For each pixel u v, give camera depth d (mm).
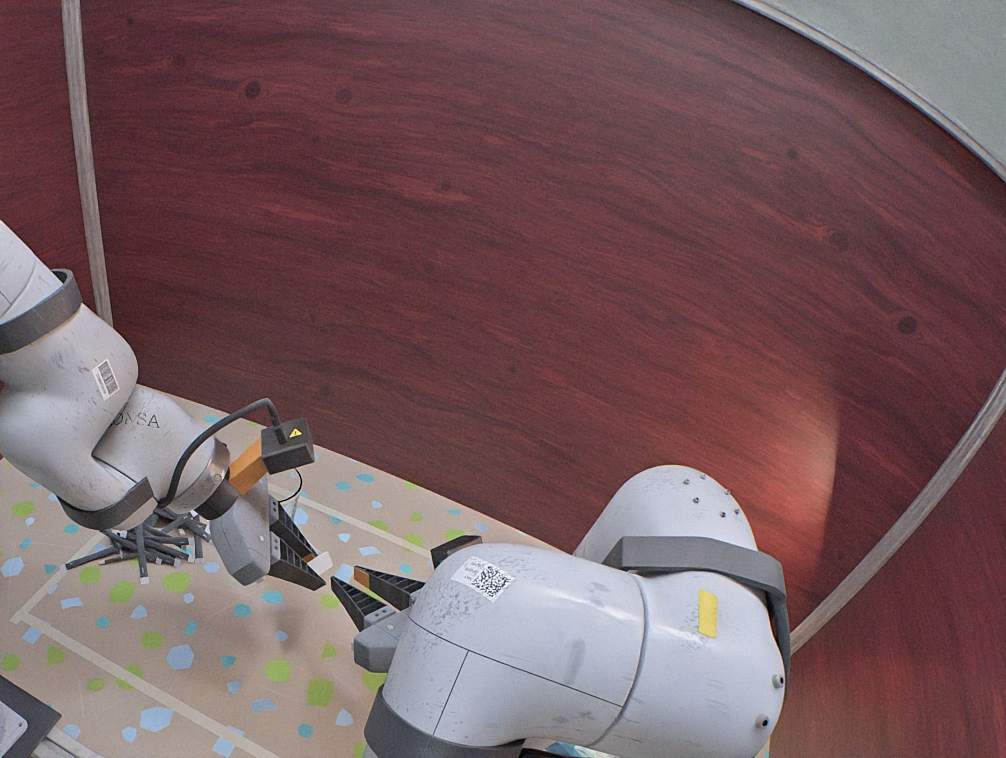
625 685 209
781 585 211
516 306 654
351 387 880
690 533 232
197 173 705
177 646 769
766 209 398
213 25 512
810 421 531
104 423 415
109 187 779
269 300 827
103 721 708
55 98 634
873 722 500
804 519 618
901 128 214
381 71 495
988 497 357
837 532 596
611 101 406
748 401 567
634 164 448
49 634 773
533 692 218
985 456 363
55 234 801
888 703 482
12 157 649
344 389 889
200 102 613
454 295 685
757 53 266
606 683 211
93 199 801
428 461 911
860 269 371
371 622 561
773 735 717
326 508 917
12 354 339
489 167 535
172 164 708
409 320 746
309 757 694
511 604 215
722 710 204
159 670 749
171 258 843
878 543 561
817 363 479
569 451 765
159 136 677
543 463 803
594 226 527
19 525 881
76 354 363
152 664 754
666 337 576
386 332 778
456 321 712
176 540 819
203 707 724
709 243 466
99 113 675
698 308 528
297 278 776
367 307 761
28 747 635
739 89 314
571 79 408
